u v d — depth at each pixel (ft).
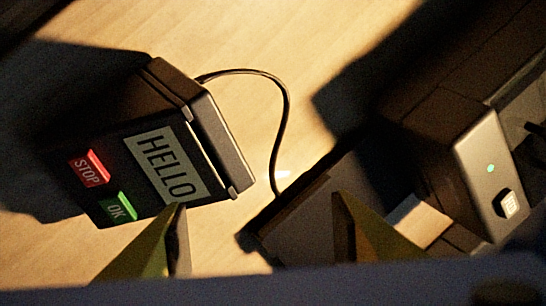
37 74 1.381
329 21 1.680
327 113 1.809
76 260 1.624
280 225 1.800
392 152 1.925
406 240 0.434
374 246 0.426
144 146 1.308
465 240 2.205
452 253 2.198
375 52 1.797
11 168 1.442
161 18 1.459
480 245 2.166
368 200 1.965
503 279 0.182
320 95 1.770
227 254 1.855
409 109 1.725
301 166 1.847
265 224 1.876
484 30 1.779
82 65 1.419
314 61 1.711
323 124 1.819
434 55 1.819
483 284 0.180
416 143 1.724
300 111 1.760
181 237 0.557
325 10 1.659
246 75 1.630
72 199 1.546
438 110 1.662
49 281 1.613
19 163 1.446
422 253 0.405
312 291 0.199
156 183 1.377
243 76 1.627
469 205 1.742
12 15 1.514
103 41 1.418
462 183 1.664
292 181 1.855
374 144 1.875
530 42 1.653
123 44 1.443
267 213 1.861
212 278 0.217
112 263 0.433
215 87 1.602
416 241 2.245
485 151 1.623
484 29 1.782
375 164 1.913
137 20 1.434
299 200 1.814
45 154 1.355
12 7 1.566
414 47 1.858
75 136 1.325
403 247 0.419
